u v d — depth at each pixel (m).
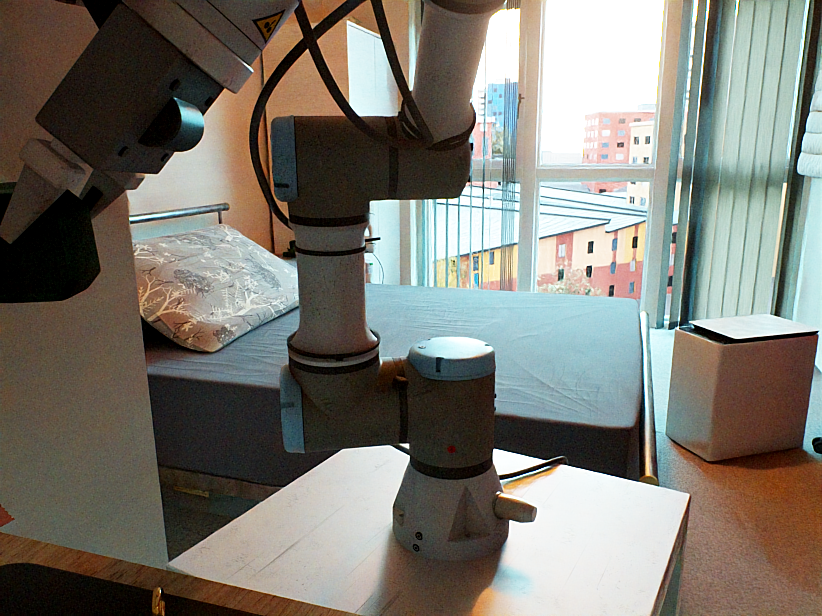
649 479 1.332
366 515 0.744
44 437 0.559
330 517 0.740
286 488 0.806
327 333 0.606
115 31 0.296
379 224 4.008
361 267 0.606
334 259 0.584
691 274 3.936
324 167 0.552
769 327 2.403
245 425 1.718
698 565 1.790
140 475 0.675
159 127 0.323
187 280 2.147
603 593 0.608
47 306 0.552
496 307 2.505
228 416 1.730
